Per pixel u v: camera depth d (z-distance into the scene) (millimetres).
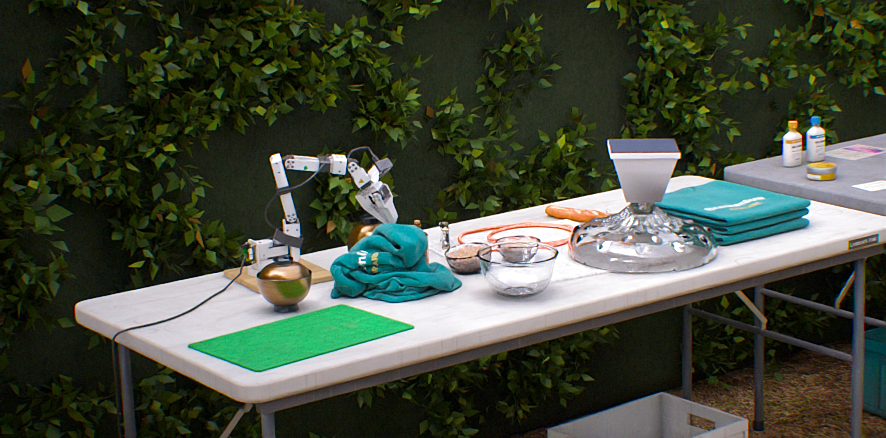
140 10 4266
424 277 3899
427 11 4591
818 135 5051
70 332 4303
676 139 5321
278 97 4379
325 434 4777
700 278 4023
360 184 4062
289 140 4561
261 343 3629
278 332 3697
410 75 4655
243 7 4375
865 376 5286
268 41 4378
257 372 3468
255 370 3470
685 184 4862
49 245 4234
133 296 4007
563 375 5223
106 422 4399
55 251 4245
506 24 4892
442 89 4806
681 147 5327
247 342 3639
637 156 4057
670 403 4844
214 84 4316
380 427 4877
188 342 3668
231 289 4033
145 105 4287
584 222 4502
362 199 4094
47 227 4087
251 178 4516
